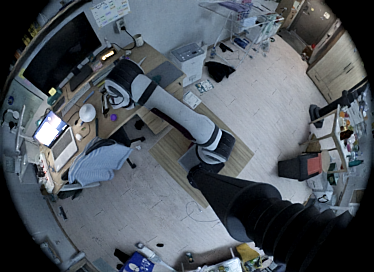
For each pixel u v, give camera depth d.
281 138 1.466
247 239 0.070
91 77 0.699
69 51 0.475
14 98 0.281
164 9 0.811
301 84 1.750
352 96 0.652
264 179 1.329
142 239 1.117
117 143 0.703
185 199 1.275
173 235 1.151
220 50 1.831
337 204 1.080
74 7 0.306
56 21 0.279
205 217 1.220
